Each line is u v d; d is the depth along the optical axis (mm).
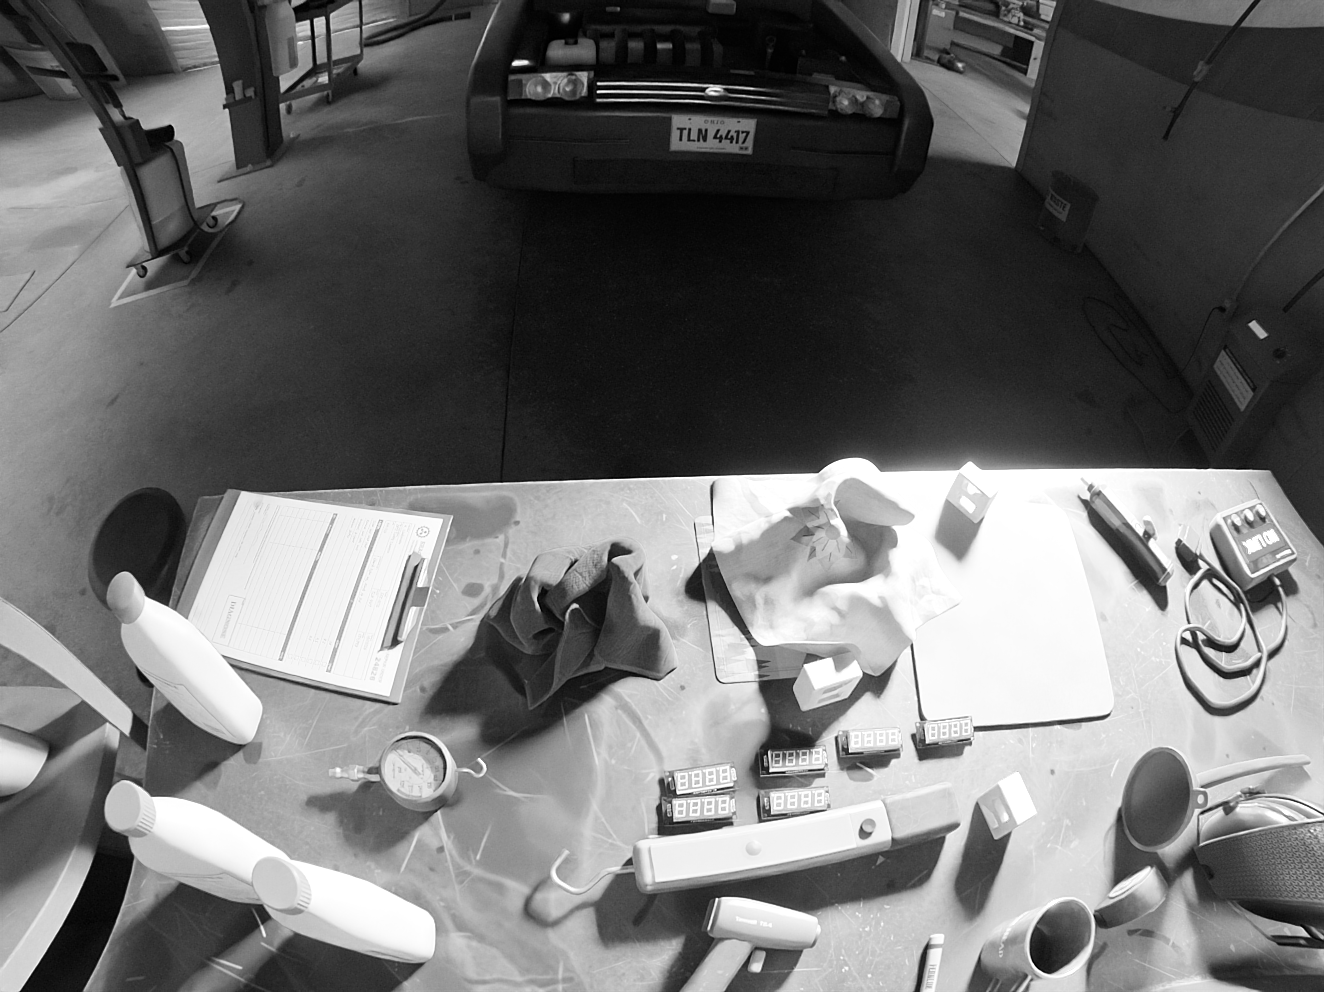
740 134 2390
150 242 2490
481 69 2211
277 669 661
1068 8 2738
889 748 654
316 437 2039
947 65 5502
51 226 3168
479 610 730
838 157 2491
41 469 1884
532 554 777
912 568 755
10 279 2732
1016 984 429
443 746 606
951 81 5196
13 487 1821
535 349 2323
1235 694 683
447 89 4013
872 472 817
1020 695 693
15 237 3059
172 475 1912
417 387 2188
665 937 540
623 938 537
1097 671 711
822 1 2935
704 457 2072
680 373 2287
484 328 2381
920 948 528
